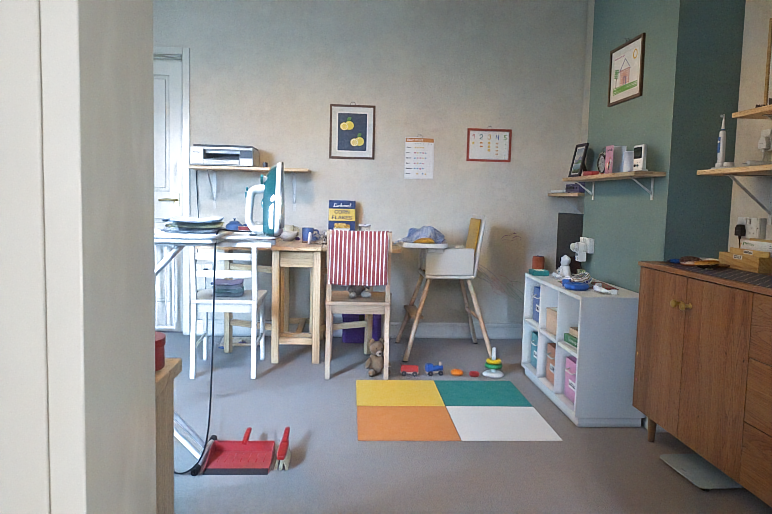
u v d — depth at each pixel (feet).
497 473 7.903
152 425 2.187
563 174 15.474
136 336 2.002
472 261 13.464
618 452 8.676
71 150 1.555
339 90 14.961
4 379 1.594
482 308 15.638
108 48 1.725
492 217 15.456
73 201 1.566
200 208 14.996
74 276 1.582
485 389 11.382
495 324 15.659
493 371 12.337
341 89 14.962
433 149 15.205
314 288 12.767
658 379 8.489
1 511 1.622
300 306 15.349
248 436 8.462
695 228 9.290
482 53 15.096
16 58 1.529
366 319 13.719
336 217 14.772
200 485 7.368
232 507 6.868
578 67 15.269
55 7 1.524
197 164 13.818
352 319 14.778
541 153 15.395
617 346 9.510
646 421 9.622
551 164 15.434
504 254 15.555
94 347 1.671
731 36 9.076
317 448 8.545
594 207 11.962
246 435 8.467
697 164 9.208
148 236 2.101
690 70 9.081
